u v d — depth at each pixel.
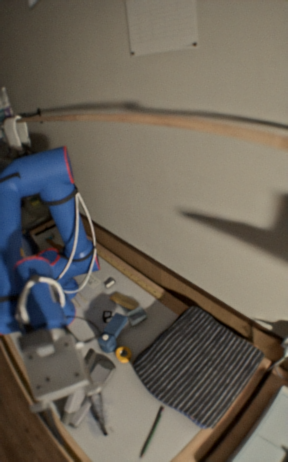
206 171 0.526
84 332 0.832
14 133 0.775
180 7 0.307
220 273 0.679
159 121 0.297
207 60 0.359
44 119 0.556
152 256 0.932
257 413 0.538
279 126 0.342
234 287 0.663
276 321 0.592
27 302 0.342
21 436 1.046
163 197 0.694
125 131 0.653
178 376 0.617
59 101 0.826
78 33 0.529
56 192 0.614
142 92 0.522
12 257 0.486
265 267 0.537
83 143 0.865
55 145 1.071
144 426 0.557
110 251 1.237
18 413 1.173
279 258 0.491
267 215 0.463
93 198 1.055
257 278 0.575
